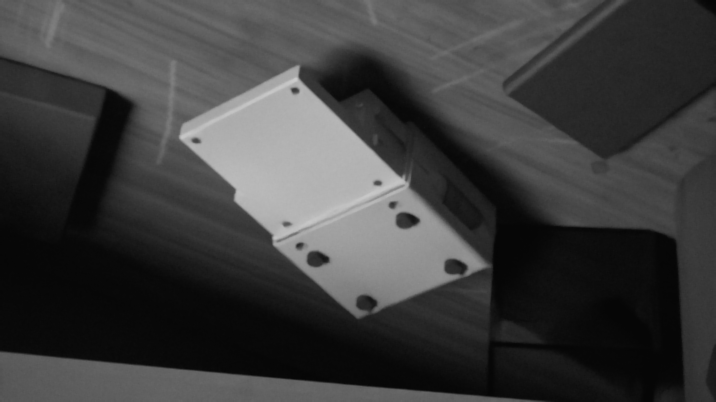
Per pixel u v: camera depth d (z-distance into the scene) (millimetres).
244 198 740
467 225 748
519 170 765
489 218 770
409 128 741
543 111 722
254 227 814
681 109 725
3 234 838
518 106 734
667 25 677
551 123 727
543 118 726
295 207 742
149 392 110
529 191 775
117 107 759
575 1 684
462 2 691
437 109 740
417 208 727
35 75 740
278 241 760
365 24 706
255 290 852
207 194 799
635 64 696
